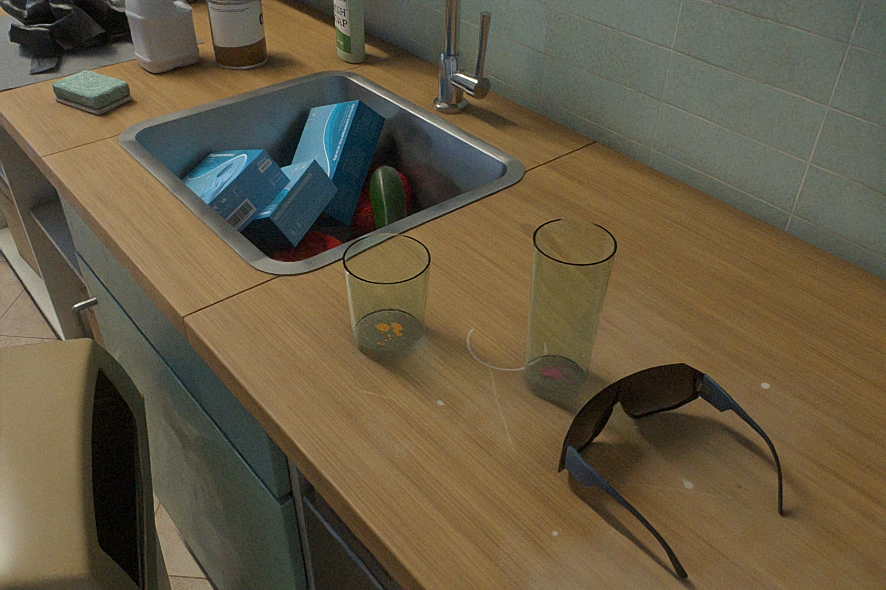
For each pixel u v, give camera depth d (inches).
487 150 40.99
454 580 21.19
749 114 34.63
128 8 46.71
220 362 28.01
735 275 32.72
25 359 37.15
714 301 31.27
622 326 29.91
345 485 23.65
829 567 21.71
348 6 47.98
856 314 30.80
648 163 40.14
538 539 22.28
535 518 22.85
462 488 23.66
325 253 33.20
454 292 31.37
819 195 33.55
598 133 41.98
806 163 33.44
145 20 46.18
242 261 32.74
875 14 28.97
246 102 45.64
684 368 25.14
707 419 26.13
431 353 28.45
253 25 48.02
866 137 31.02
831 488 23.92
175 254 33.04
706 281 32.33
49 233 62.13
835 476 24.30
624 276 32.49
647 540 22.32
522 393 26.93
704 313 30.65
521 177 38.79
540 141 42.13
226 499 40.48
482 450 24.86
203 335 28.96
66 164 39.05
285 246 40.87
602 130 41.68
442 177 44.45
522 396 26.81
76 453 32.71
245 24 47.62
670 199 37.56
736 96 34.78
